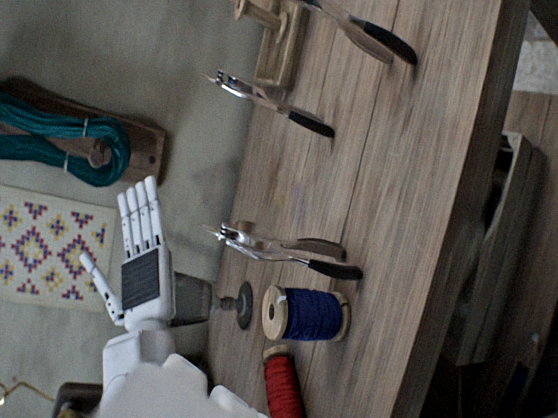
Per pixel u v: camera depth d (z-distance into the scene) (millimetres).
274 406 443
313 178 517
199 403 54
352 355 395
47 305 669
